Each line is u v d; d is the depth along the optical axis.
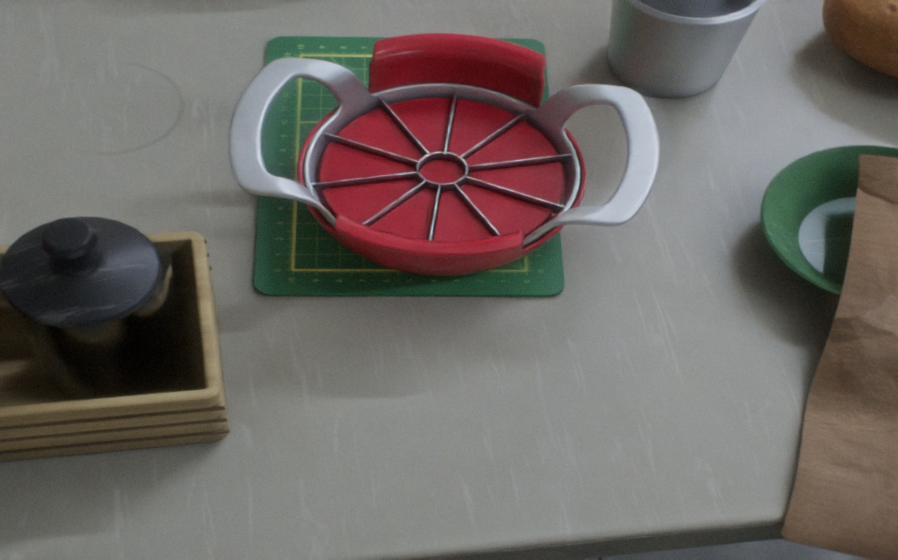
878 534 0.642
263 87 0.692
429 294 0.697
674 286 0.708
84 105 0.757
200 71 0.773
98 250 0.583
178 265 0.672
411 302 0.697
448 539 0.631
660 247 0.721
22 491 0.636
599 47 0.793
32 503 0.633
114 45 0.781
